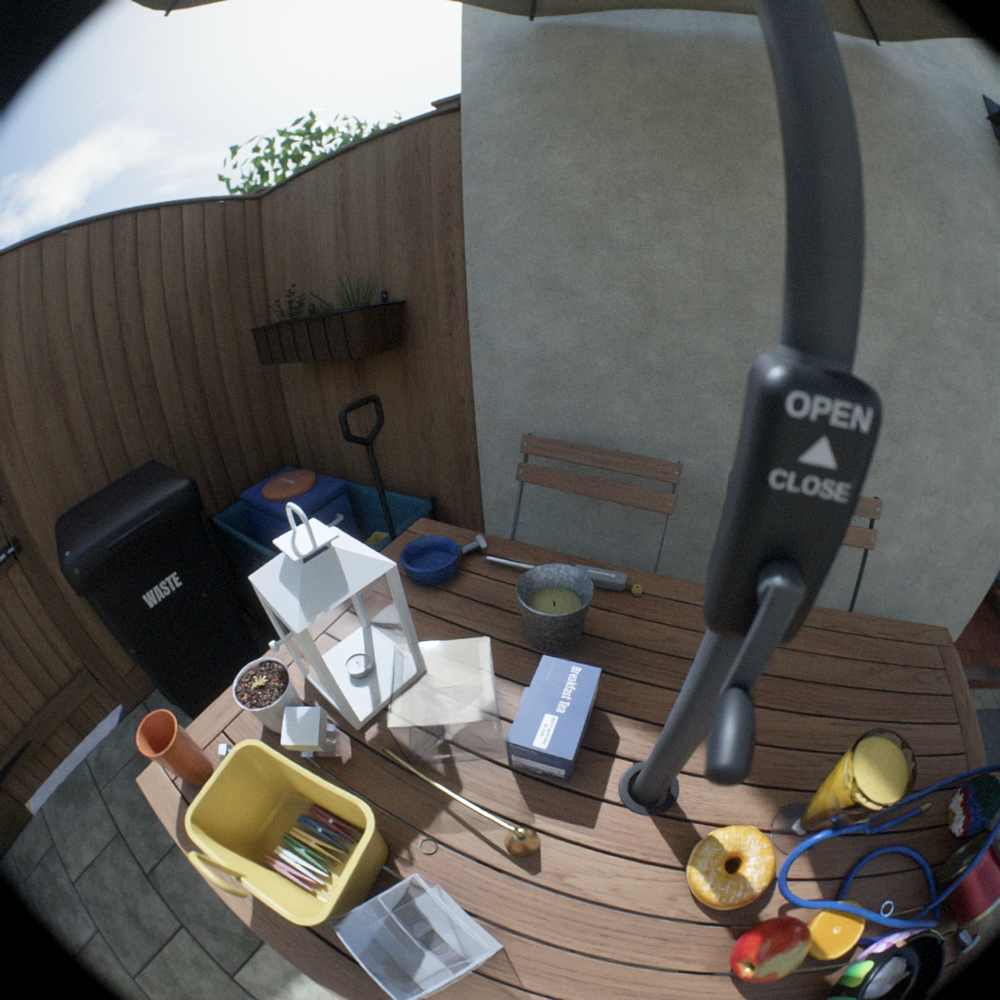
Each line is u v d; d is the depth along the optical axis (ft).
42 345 1.764
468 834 1.084
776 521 0.503
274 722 1.325
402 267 3.603
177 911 1.155
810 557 0.499
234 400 4.524
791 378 0.423
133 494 2.411
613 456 3.161
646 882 0.877
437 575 2.287
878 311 2.038
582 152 2.428
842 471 0.428
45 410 2.000
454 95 2.464
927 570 2.591
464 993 0.516
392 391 4.410
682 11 1.309
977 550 2.198
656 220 2.515
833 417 0.405
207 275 3.580
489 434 4.099
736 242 2.343
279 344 3.733
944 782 0.733
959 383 1.853
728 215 2.262
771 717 1.395
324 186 3.408
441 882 0.907
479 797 1.222
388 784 1.245
